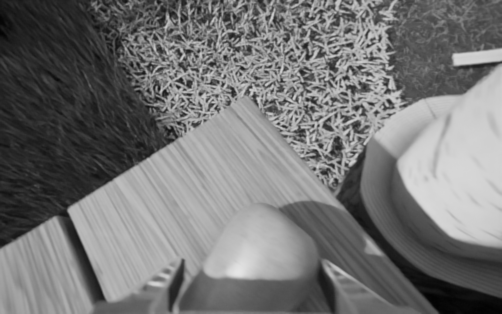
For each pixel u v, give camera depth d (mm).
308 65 929
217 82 978
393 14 1000
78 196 784
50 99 921
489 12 960
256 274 157
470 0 983
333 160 805
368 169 390
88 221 234
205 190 234
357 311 127
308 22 977
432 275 339
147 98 939
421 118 411
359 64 948
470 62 872
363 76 895
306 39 1003
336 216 217
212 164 241
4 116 909
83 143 875
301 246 163
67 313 213
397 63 935
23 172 890
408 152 353
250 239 163
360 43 935
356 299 144
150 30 1083
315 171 799
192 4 1049
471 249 303
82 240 230
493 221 249
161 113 918
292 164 235
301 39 954
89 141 795
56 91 897
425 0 1004
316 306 199
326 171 835
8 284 224
